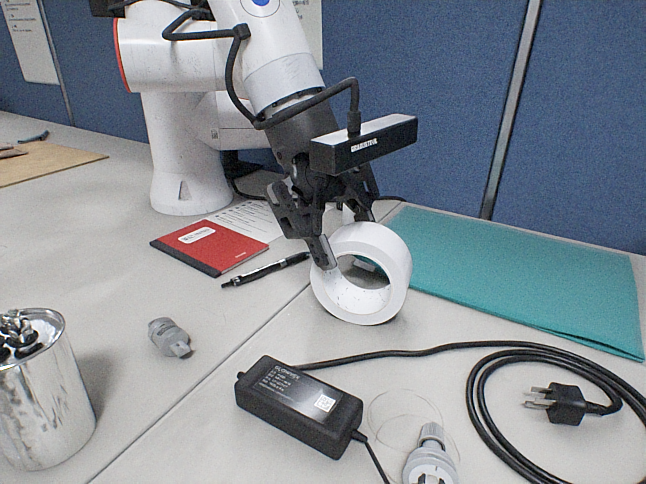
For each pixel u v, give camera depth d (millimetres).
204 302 494
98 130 1312
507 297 510
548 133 681
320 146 332
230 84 389
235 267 565
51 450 302
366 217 461
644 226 665
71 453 315
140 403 362
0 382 263
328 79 841
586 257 605
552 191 713
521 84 673
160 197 708
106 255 585
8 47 1380
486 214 786
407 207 756
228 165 910
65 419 302
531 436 342
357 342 438
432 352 422
